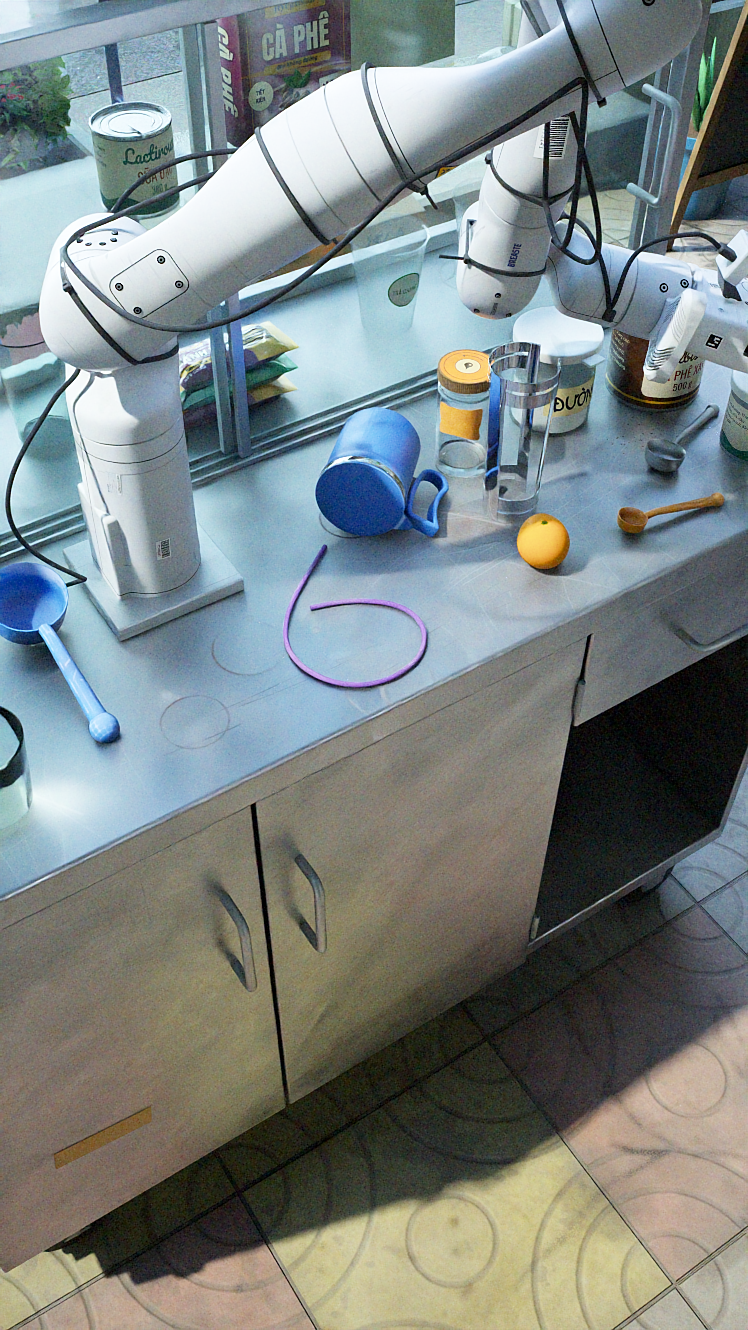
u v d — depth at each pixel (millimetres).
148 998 1170
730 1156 1654
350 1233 1585
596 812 1828
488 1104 1701
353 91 824
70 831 983
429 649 1117
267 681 1090
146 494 1050
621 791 1853
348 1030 1477
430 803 1232
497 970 1620
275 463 1291
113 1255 1563
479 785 1265
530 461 1296
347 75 839
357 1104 1700
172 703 1072
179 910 1102
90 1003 1118
